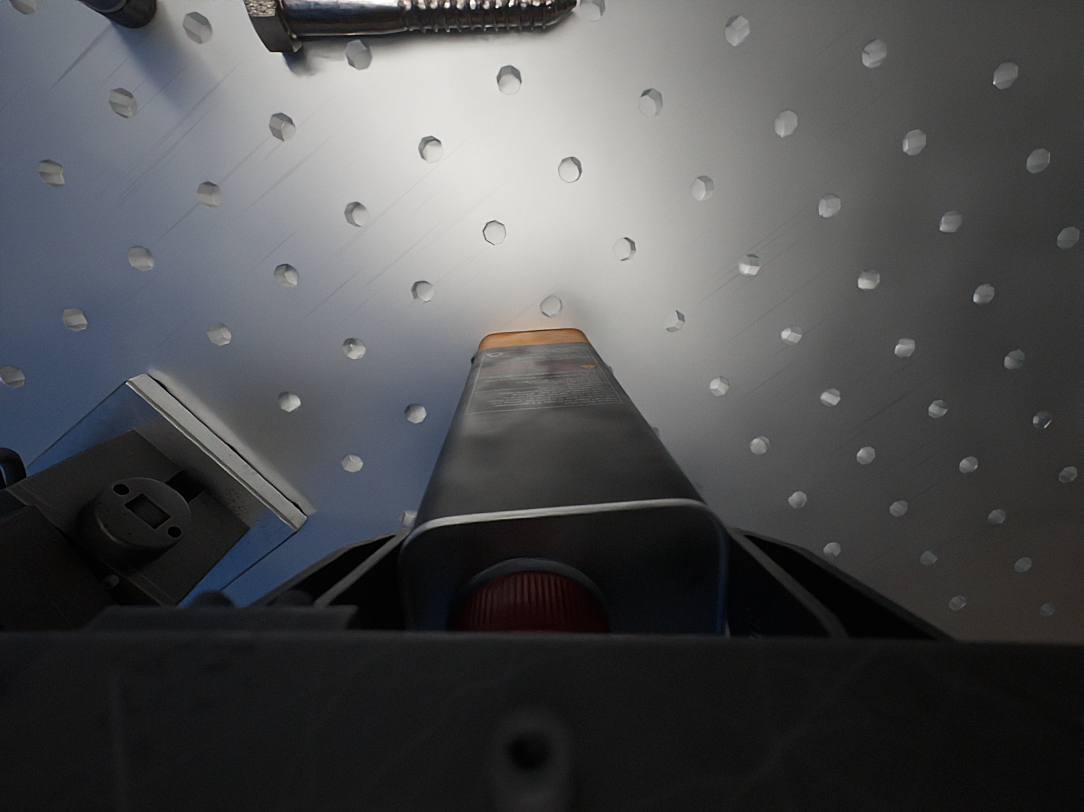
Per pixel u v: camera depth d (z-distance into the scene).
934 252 0.272
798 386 0.291
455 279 0.260
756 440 0.314
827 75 0.242
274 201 0.244
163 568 0.226
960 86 0.247
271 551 0.287
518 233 0.255
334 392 0.275
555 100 0.238
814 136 0.250
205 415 0.274
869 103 0.247
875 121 0.249
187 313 0.257
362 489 0.294
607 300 0.269
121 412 0.256
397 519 0.302
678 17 0.230
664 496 0.092
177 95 0.228
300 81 0.229
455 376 0.276
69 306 0.253
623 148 0.246
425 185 0.246
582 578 0.092
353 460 0.301
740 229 0.261
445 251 0.256
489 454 0.115
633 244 0.264
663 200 0.255
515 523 0.090
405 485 0.295
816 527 0.322
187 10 0.219
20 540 0.184
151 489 0.231
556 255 0.260
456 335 0.269
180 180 0.238
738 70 0.239
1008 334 0.289
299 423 0.279
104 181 0.237
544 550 0.092
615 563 0.094
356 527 0.302
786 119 0.255
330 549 0.305
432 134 0.239
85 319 0.267
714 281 0.269
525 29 0.228
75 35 0.219
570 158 0.252
